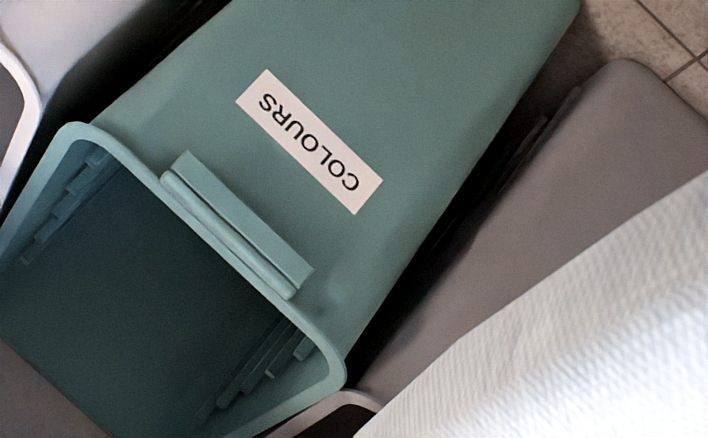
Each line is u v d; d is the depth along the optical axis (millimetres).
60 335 1317
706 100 1224
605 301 111
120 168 1336
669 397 105
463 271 1048
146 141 924
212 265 1417
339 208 983
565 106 1234
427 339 997
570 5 1204
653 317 104
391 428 154
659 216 108
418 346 993
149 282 1378
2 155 1367
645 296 105
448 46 1101
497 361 128
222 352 1388
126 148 914
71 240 1353
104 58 1064
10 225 1094
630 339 107
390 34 1074
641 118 1199
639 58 1235
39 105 924
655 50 1217
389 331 1053
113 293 1356
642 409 109
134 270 1375
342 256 968
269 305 1426
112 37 1024
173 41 1358
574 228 1106
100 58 1047
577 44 1268
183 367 1364
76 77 1013
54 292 1329
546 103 1348
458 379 136
